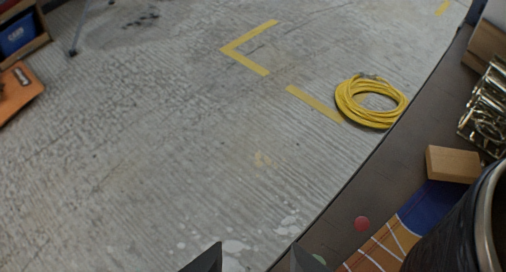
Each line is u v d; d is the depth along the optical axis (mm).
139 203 1173
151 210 1160
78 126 1362
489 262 102
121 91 1495
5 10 1359
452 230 135
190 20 1849
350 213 226
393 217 221
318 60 1683
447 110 292
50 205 1128
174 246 1087
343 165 1317
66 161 1252
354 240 214
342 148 1365
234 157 1314
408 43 1855
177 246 1088
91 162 1259
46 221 1086
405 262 192
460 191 235
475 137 274
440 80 318
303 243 212
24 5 1405
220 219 1159
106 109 1426
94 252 1042
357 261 202
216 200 1202
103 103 1447
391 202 232
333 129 1421
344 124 1441
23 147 1275
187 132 1373
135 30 1785
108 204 1159
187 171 1265
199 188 1226
